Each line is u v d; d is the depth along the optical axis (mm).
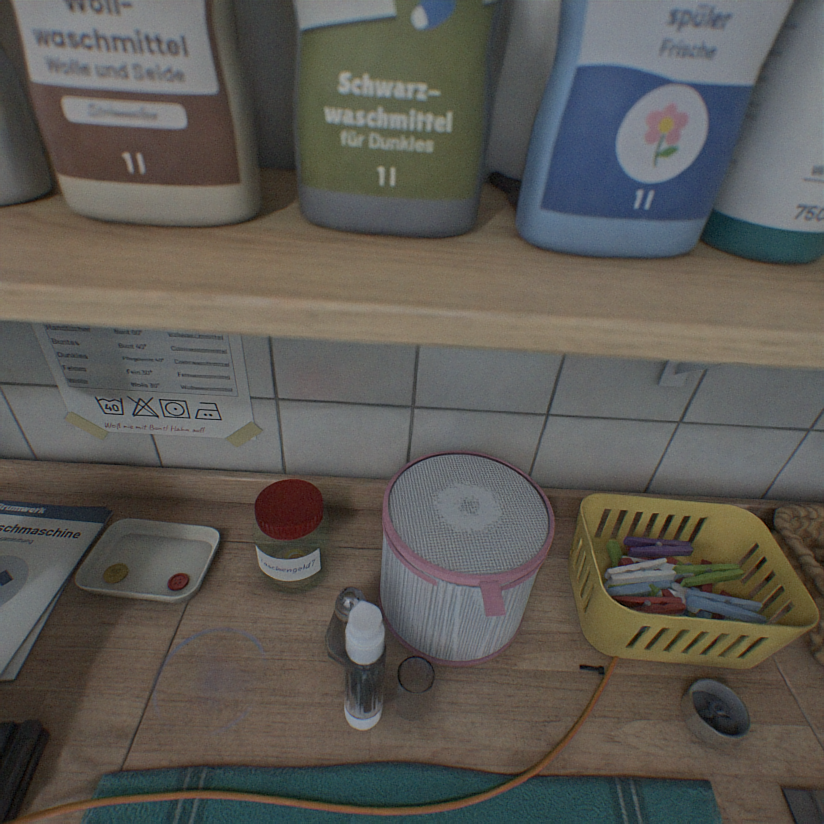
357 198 293
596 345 243
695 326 238
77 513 616
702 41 238
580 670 512
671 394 567
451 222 304
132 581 553
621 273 285
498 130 411
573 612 562
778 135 280
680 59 242
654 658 517
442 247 300
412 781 423
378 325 238
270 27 373
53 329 524
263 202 347
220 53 258
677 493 661
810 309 262
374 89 261
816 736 479
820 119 266
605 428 597
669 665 522
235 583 564
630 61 243
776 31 246
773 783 444
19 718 446
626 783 432
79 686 469
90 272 242
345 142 276
